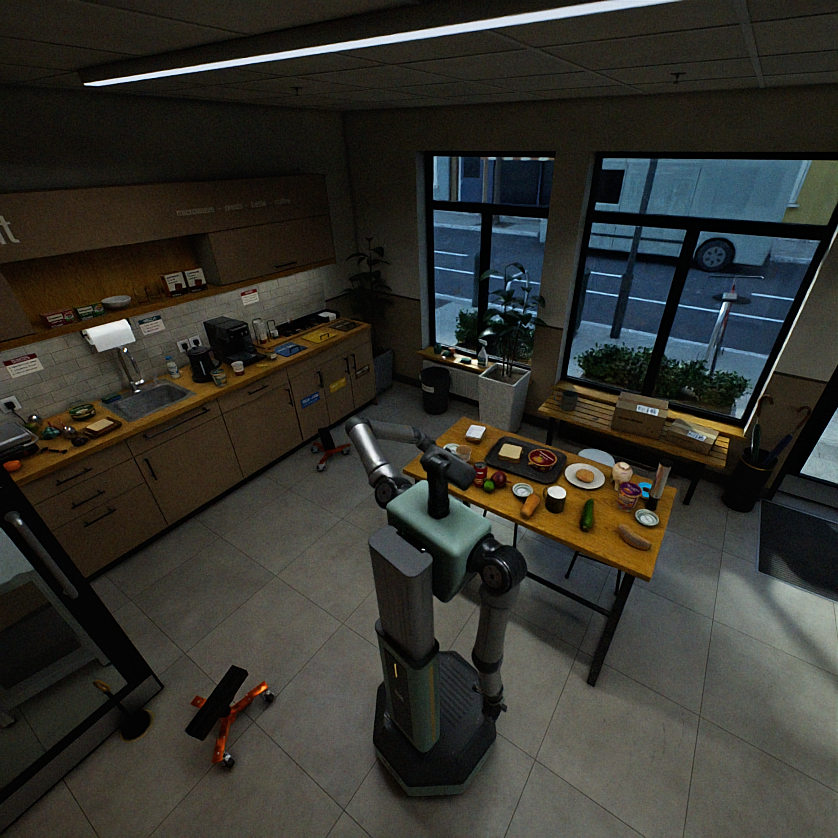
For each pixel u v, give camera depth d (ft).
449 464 3.870
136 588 8.778
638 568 5.429
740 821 5.729
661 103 8.544
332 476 11.744
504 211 11.731
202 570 9.147
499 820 5.744
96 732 6.336
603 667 7.425
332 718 6.773
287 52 3.907
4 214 6.915
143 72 5.056
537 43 4.351
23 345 7.576
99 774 6.176
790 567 9.159
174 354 10.531
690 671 7.365
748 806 5.859
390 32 3.316
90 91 7.881
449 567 3.948
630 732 6.602
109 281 9.013
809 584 8.803
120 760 6.316
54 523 7.852
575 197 10.175
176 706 6.924
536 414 13.673
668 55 4.949
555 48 4.577
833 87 7.237
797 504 10.761
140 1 3.063
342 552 9.544
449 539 3.949
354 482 11.532
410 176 12.274
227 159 10.264
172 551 9.579
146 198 8.453
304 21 3.564
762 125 7.908
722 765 6.247
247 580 8.934
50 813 5.816
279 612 8.318
